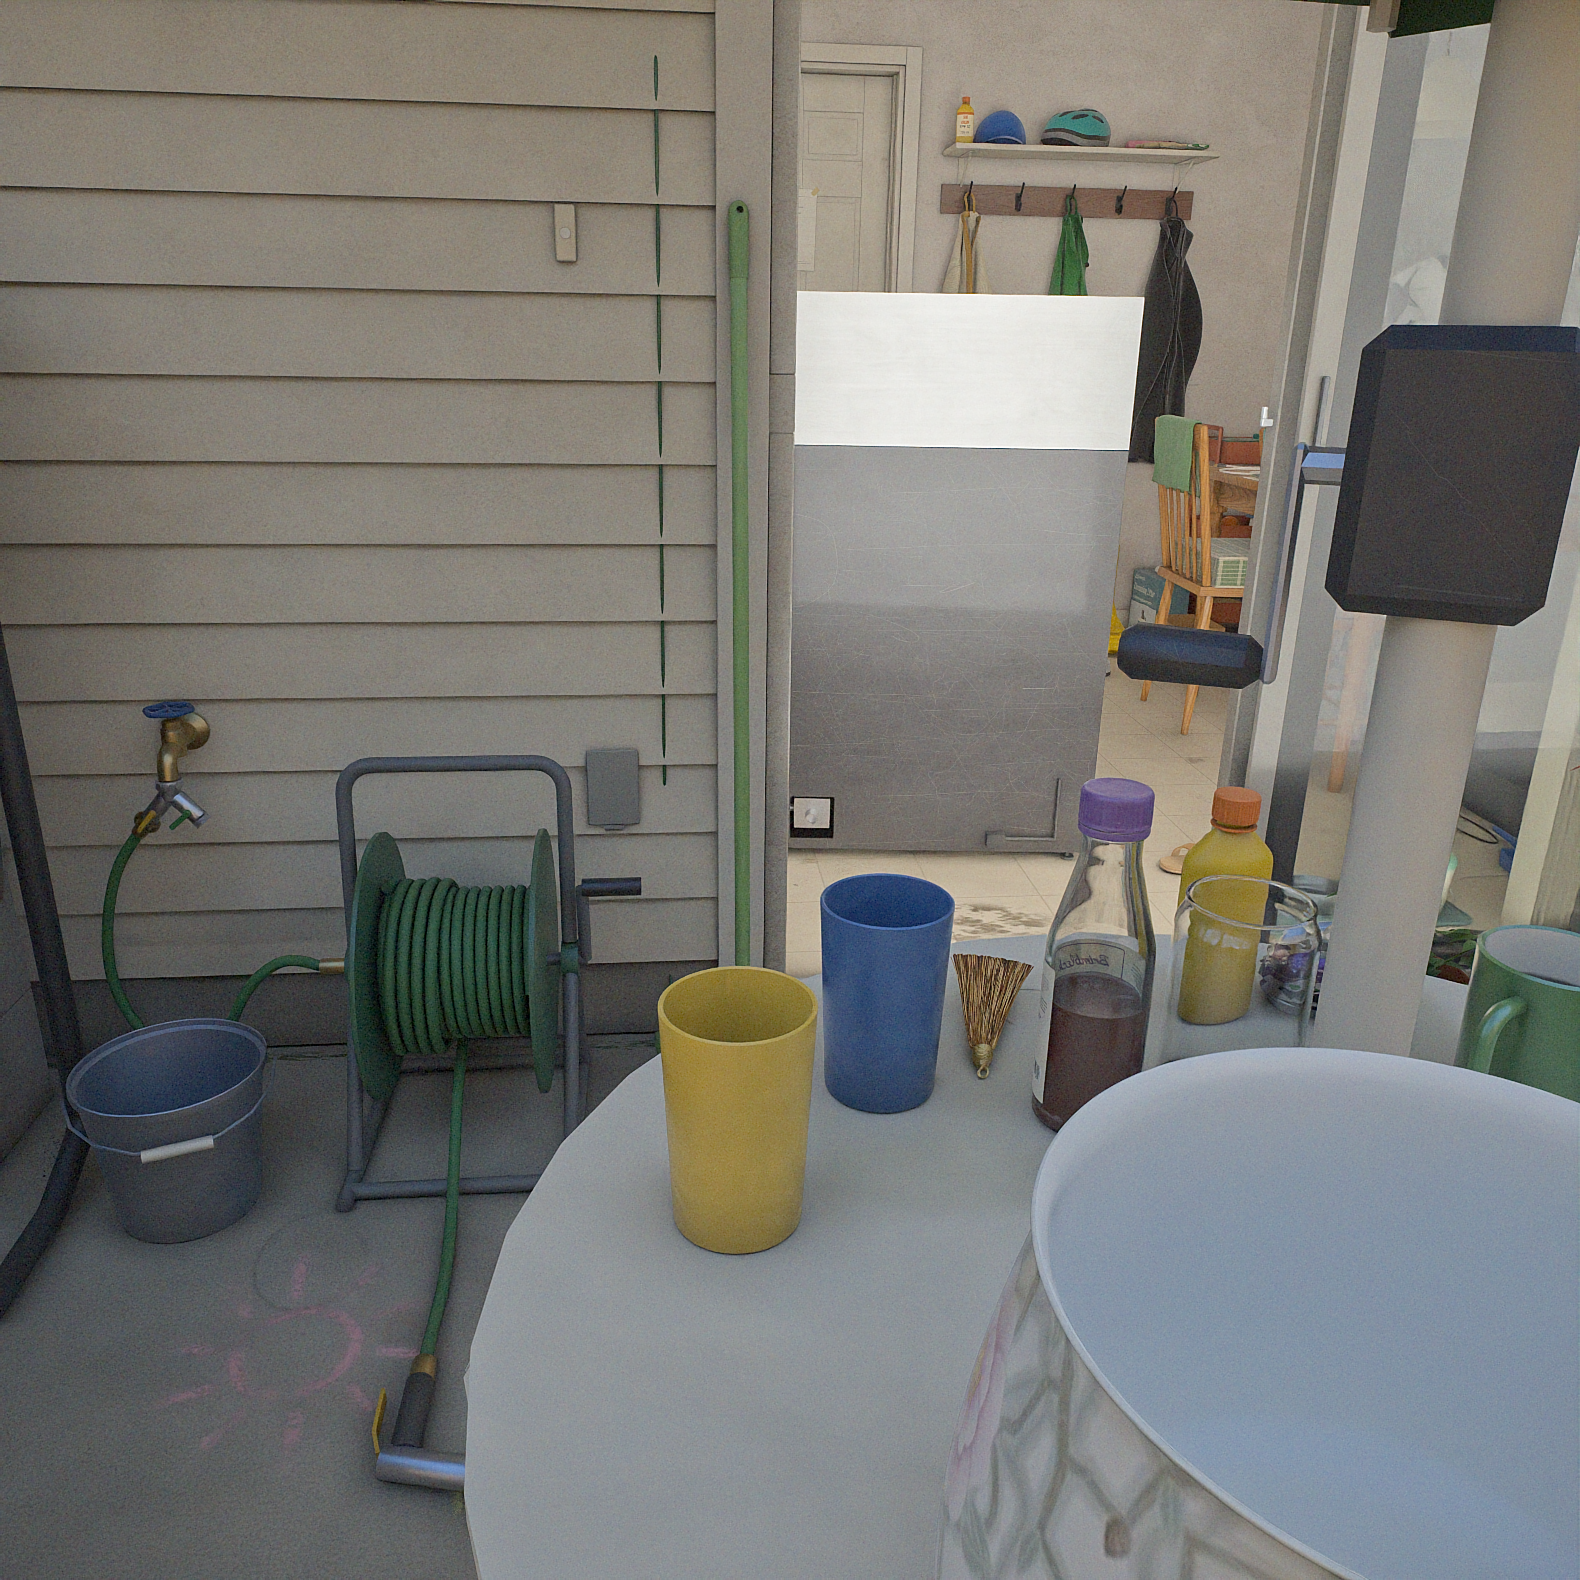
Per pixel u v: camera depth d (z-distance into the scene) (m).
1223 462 4.827
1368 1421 0.454
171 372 1.741
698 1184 0.594
